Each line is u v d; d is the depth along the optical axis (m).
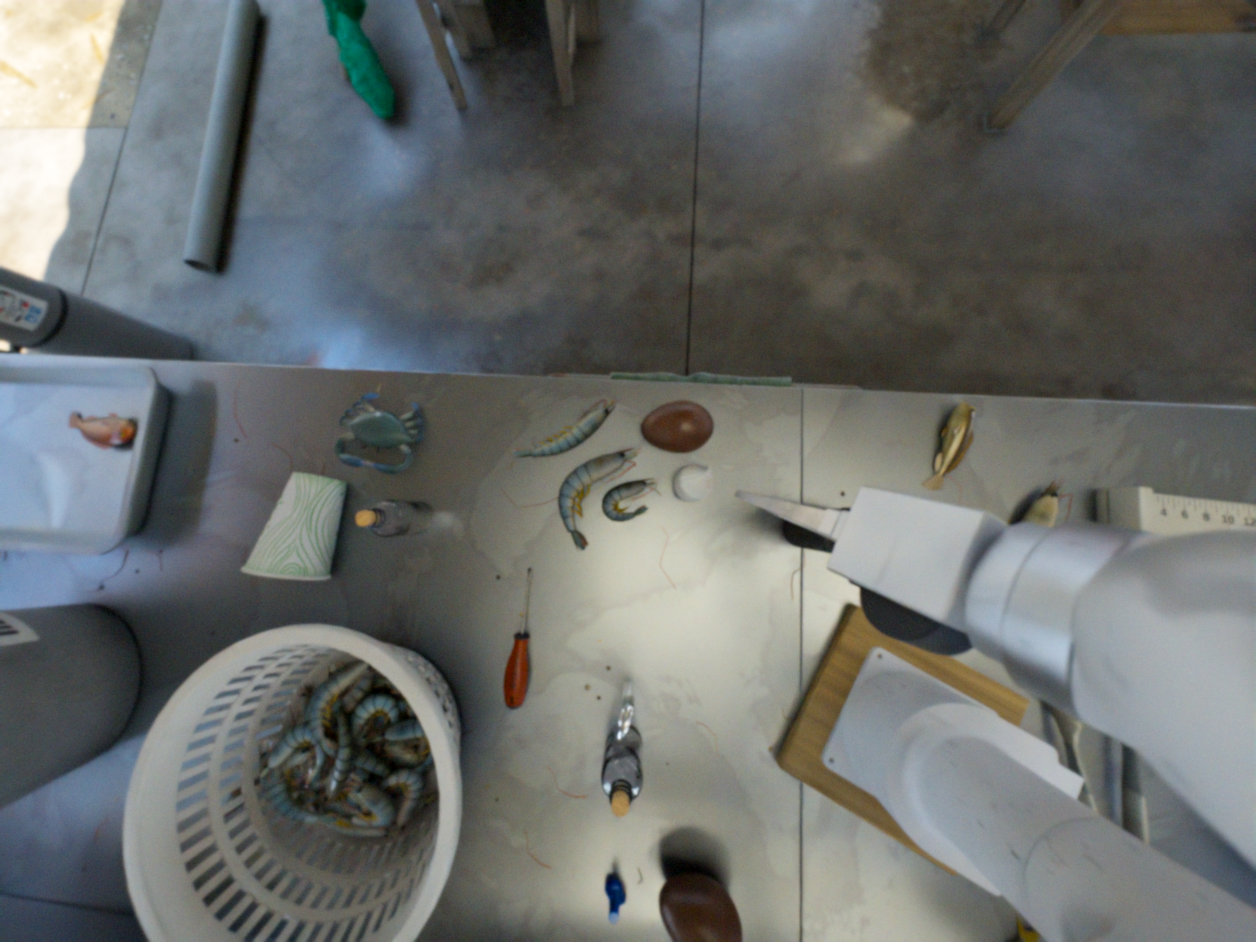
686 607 0.449
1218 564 0.096
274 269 1.530
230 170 1.571
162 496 0.509
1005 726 0.334
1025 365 1.294
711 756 0.425
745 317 1.379
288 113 1.631
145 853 0.339
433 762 0.423
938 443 0.456
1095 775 0.400
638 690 0.439
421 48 1.634
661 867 0.414
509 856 0.424
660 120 1.513
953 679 0.409
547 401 0.494
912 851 0.401
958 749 0.316
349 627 0.470
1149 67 1.414
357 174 1.567
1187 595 0.096
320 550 0.441
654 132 1.507
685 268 1.420
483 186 1.522
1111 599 0.108
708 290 1.402
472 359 1.423
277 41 1.689
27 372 0.521
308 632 0.352
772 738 0.424
